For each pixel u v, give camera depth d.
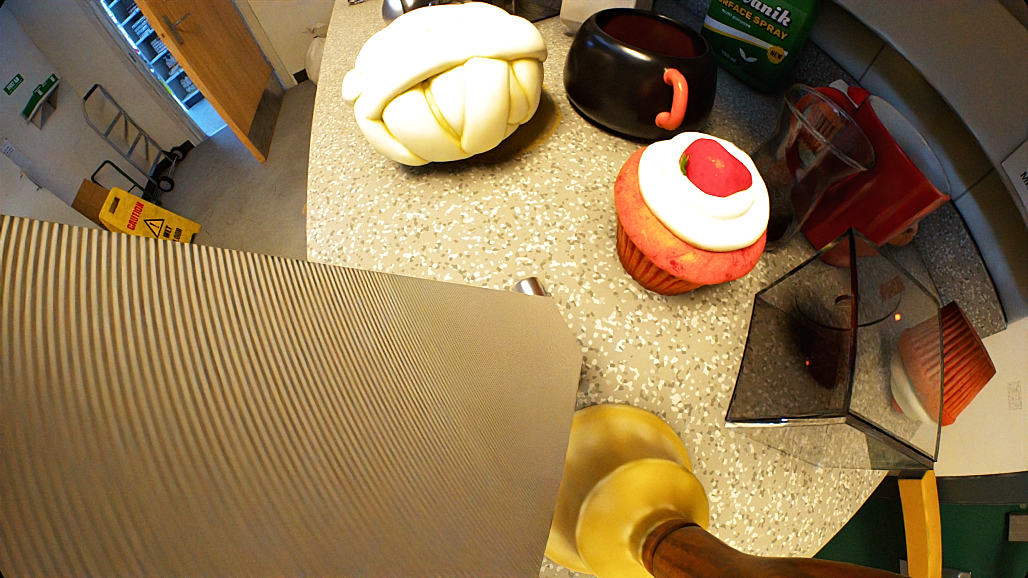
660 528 0.058
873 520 0.230
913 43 0.077
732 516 0.112
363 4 0.363
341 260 0.174
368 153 0.207
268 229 1.327
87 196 0.929
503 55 0.133
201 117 1.998
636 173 0.122
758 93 0.231
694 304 0.154
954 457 0.110
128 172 1.345
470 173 0.193
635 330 0.151
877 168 0.096
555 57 0.246
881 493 0.209
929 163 0.086
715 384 0.138
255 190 1.450
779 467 0.118
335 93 0.247
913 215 0.089
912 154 0.098
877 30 0.101
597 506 0.077
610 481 0.081
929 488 0.123
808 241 0.166
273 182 1.456
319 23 1.432
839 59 0.170
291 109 1.741
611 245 0.169
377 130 0.150
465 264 0.169
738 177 0.097
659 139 0.190
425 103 0.138
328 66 0.275
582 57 0.172
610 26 0.189
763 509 0.110
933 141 0.111
